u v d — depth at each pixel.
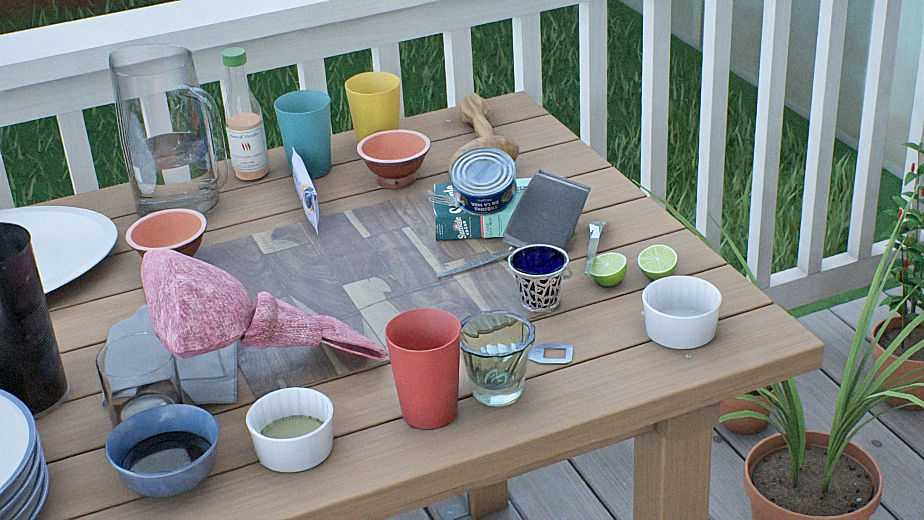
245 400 1.496
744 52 3.952
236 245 1.785
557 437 1.426
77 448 1.439
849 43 3.481
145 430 1.403
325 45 2.067
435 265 1.715
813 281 2.746
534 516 2.403
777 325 1.564
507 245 1.751
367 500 1.360
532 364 1.524
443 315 1.430
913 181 2.737
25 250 1.412
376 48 2.116
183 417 1.407
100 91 1.958
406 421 1.443
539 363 1.524
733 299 1.615
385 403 1.477
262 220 1.843
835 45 2.480
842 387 2.152
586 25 2.252
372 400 1.483
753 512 2.222
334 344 1.509
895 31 2.523
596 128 2.349
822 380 2.696
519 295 1.616
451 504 2.441
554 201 1.734
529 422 1.435
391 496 1.370
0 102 1.907
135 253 1.785
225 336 1.405
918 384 1.891
